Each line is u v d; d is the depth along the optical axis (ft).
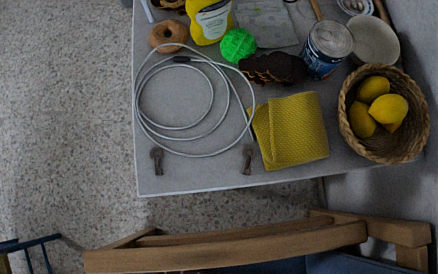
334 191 3.700
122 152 4.409
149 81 1.853
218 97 1.829
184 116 1.804
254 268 2.793
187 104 1.820
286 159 1.637
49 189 4.281
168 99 1.827
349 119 1.676
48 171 4.342
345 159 1.749
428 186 1.752
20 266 3.999
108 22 4.901
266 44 1.874
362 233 2.308
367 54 1.880
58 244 4.100
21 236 4.108
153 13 1.964
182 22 1.945
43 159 4.382
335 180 3.634
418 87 1.585
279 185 4.309
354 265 1.976
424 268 1.592
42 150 4.414
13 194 4.254
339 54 1.504
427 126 1.542
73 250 4.086
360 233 2.308
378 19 1.747
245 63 1.684
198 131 1.785
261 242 2.304
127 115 4.530
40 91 4.633
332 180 3.745
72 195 4.266
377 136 1.779
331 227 2.331
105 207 4.235
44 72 4.710
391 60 1.735
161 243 3.108
